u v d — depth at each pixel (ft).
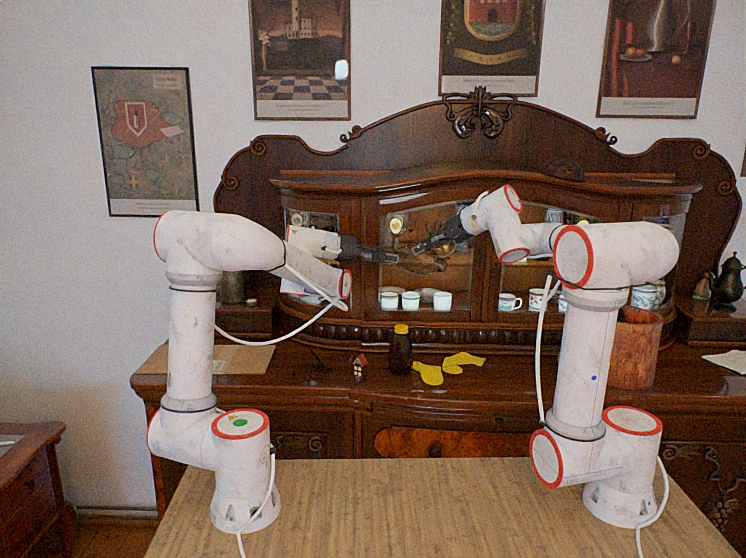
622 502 3.784
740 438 5.297
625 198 5.504
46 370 7.652
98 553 7.764
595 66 6.333
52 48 6.471
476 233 4.832
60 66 6.525
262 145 6.569
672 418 5.270
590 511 3.940
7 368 7.662
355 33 6.315
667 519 3.872
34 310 7.405
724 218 6.663
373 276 5.793
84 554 7.745
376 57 6.381
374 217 5.618
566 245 3.314
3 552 5.527
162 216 3.744
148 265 7.182
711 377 5.446
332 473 4.351
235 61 6.442
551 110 6.347
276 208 6.421
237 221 3.594
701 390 5.181
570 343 3.428
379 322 5.921
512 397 5.027
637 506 3.771
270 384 5.243
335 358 5.822
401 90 6.475
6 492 5.543
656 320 5.244
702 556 3.544
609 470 3.636
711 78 6.332
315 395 5.212
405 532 3.734
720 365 5.700
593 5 6.158
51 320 7.439
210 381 3.910
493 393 5.098
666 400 5.104
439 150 6.549
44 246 7.151
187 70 6.436
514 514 3.911
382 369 5.573
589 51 6.291
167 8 6.309
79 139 6.756
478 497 4.085
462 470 4.399
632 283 3.314
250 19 6.262
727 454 5.335
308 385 5.228
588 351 3.366
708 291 6.693
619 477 3.768
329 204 5.661
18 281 7.296
